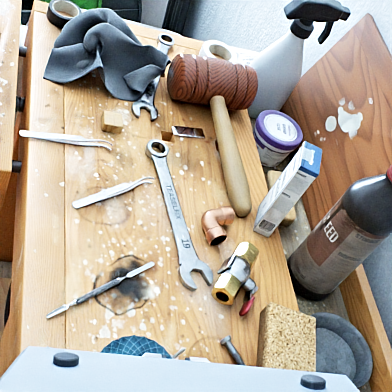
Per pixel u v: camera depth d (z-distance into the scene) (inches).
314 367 28.75
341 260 32.36
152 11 88.20
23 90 38.01
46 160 31.95
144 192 33.10
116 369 5.89
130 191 32.78
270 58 40.36
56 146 32.79
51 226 29.58
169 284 30.04
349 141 38.22
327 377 6.32
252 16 57.26
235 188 34.44
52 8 38.62
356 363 33.44
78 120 34.57
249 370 6.29
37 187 30.68
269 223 33.64
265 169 40.79
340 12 38.37
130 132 35.52
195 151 36.56
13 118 32.90
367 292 34.79
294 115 43.11
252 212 35.20
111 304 28.18
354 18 42.34
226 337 28.69
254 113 43.19
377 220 30.16
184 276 30.28
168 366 6.15
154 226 31.92
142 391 5.39
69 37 36.73
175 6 71.00
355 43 40.35
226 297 30.35
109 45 36.39
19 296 27.52
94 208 31.20
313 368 28.70
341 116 39.37
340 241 31.70
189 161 35.84
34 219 29.46
